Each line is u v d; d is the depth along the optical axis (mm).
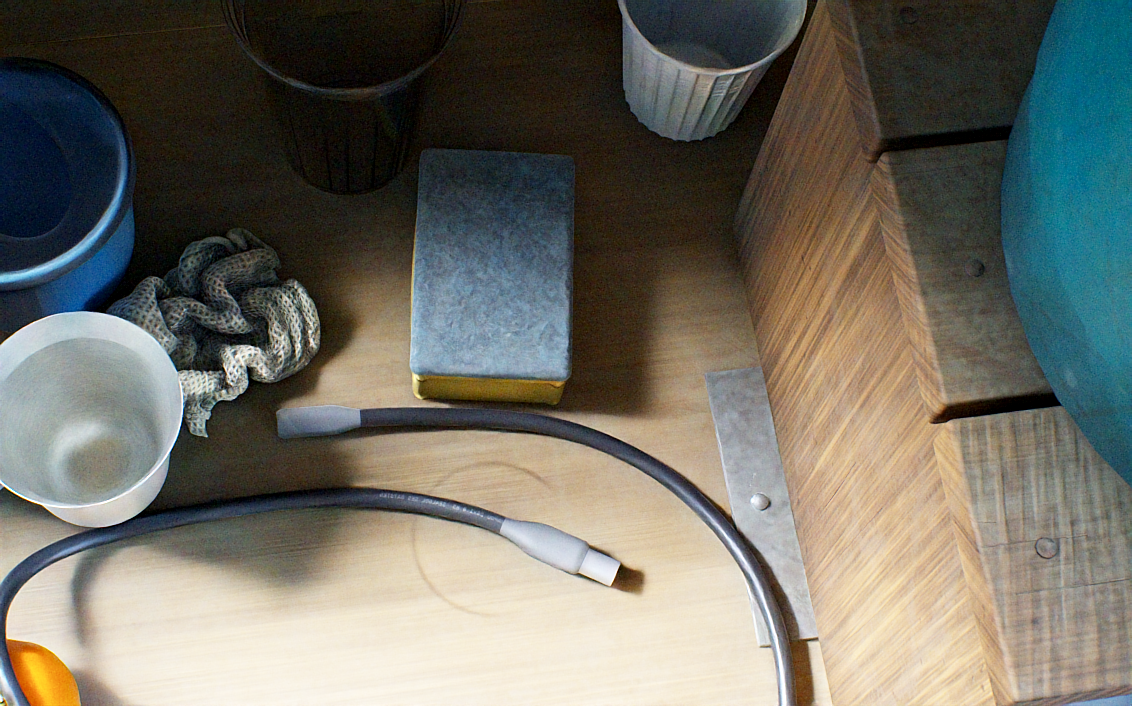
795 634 789
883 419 669
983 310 587
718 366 833
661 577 796
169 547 781
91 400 782
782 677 776
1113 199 491
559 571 793
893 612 683
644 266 848
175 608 772
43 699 719
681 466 815
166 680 761
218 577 779
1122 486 570
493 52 881
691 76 802
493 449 810
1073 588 557
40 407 766
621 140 870
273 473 797
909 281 592
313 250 836
